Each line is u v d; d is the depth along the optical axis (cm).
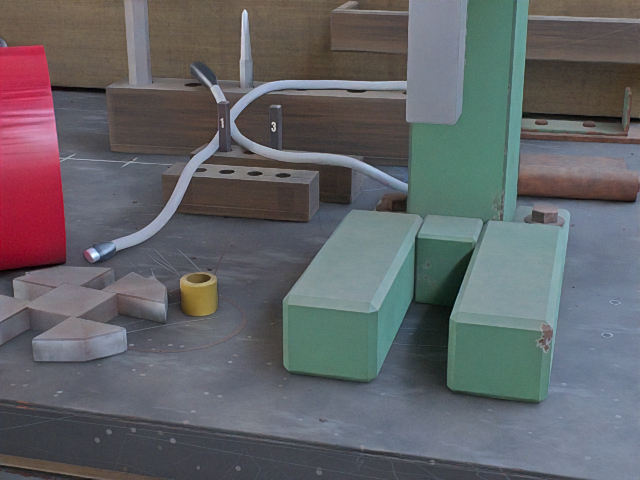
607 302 64.2
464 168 64.5
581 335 59.8
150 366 56.3
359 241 61.3
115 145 96.5
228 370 55.8
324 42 112.4
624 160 92.2
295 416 51.2
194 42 116.2
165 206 76.3
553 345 55.7
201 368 56.0
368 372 53.9
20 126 62.0
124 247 72.1
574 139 99.9
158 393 53.4
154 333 60.1
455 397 53.0
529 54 100.0
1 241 63.8
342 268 57.3
